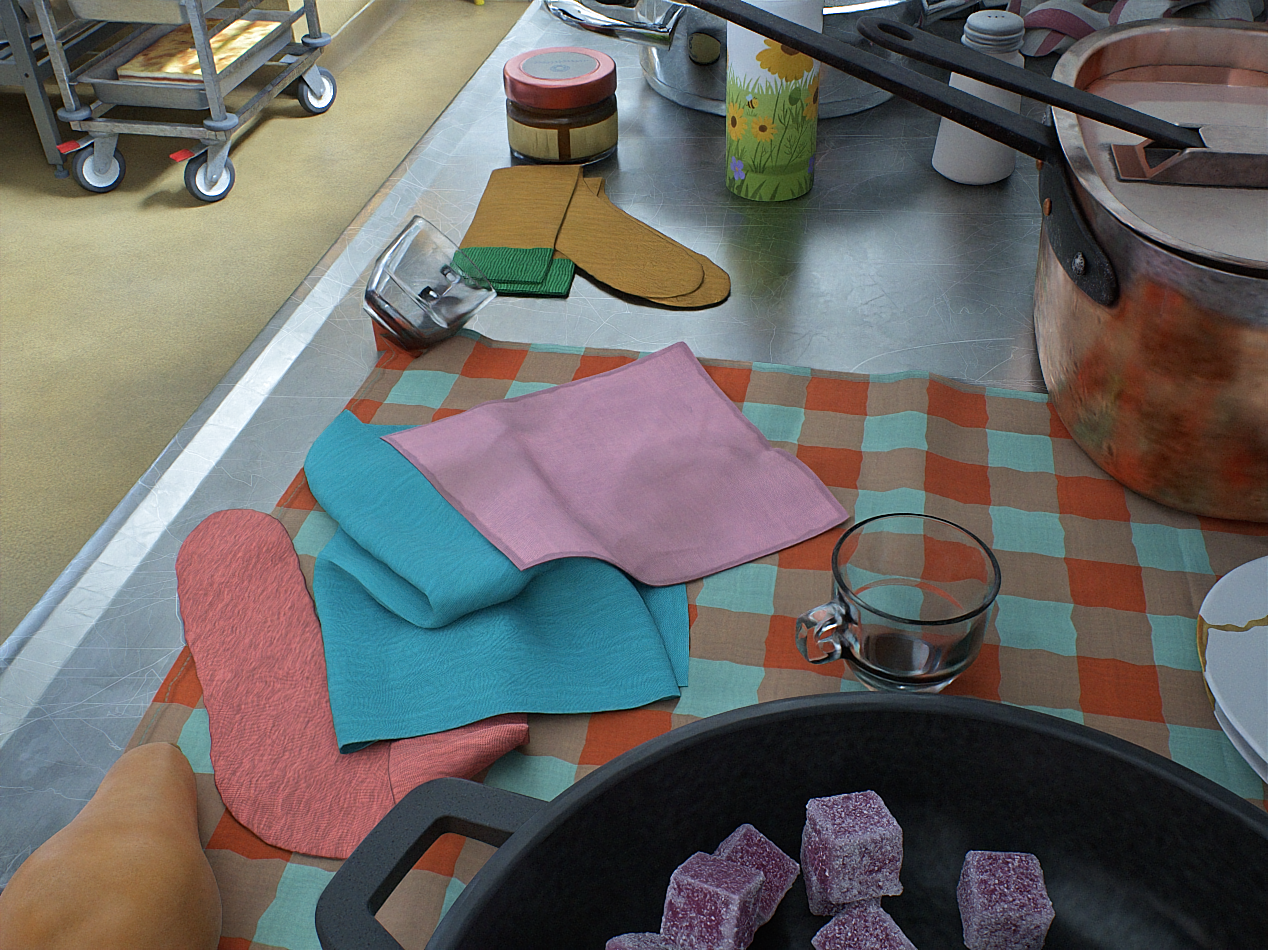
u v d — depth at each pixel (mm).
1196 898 394
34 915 361
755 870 389
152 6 2697
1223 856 381
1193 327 519
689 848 420
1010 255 796
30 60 2884
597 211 842
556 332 732
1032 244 807
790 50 797
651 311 749
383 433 651
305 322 740
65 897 363
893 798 429
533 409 666
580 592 531
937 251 802
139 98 2843
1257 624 498
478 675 500
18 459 2156
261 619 542
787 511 593
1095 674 512
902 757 420
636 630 524
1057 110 631
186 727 498
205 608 548
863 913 385
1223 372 524
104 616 551
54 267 2701
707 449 630
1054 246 606
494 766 476
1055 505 598
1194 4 1042
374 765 477
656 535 580
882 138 944
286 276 2651
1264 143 599
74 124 2880
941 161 876
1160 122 610
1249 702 463
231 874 444
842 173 897
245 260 2711
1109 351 568
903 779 425
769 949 408
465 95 1009
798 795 427
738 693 508
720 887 372
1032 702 500
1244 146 597
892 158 915
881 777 425
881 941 378
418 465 602
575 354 711
